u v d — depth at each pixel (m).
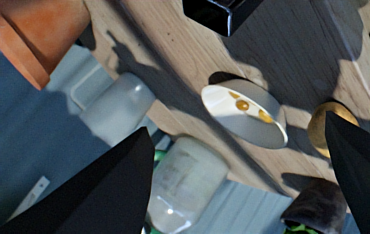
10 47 0.297
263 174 0.554
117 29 0.410
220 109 0.382
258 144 0.385
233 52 0.320
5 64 0.423
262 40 0.287
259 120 0.391
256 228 0.892
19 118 0.428
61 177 0.479
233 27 0.187
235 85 0.325
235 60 0.328
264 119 0.362
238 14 0.185
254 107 0.373
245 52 0.311
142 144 0.080
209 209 0.767
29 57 0.319
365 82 0.271
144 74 0.475
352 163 0.076
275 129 0.376
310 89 0.308
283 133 0.329
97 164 0.063
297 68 0.294
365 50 0.273
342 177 0.084
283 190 0.575
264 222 0.914
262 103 0.317
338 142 0.083
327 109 0.285
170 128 0.617
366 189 0.070
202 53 0.348
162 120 0.604
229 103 0.386
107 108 0.580
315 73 0.288
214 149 0.575
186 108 0.489
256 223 0.900
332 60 0.267
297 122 0.364
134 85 0.538
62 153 0.496
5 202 0.385
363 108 0.294
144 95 0.549
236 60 0.327
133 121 0.627
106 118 0.572
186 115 0.512
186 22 0.320
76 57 0.530
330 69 0.276
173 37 0.353
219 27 0.186
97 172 0.060
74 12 0.387
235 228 0.834
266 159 0.492
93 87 0.555
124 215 0.064
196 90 0.423
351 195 0.080
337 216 0.411
